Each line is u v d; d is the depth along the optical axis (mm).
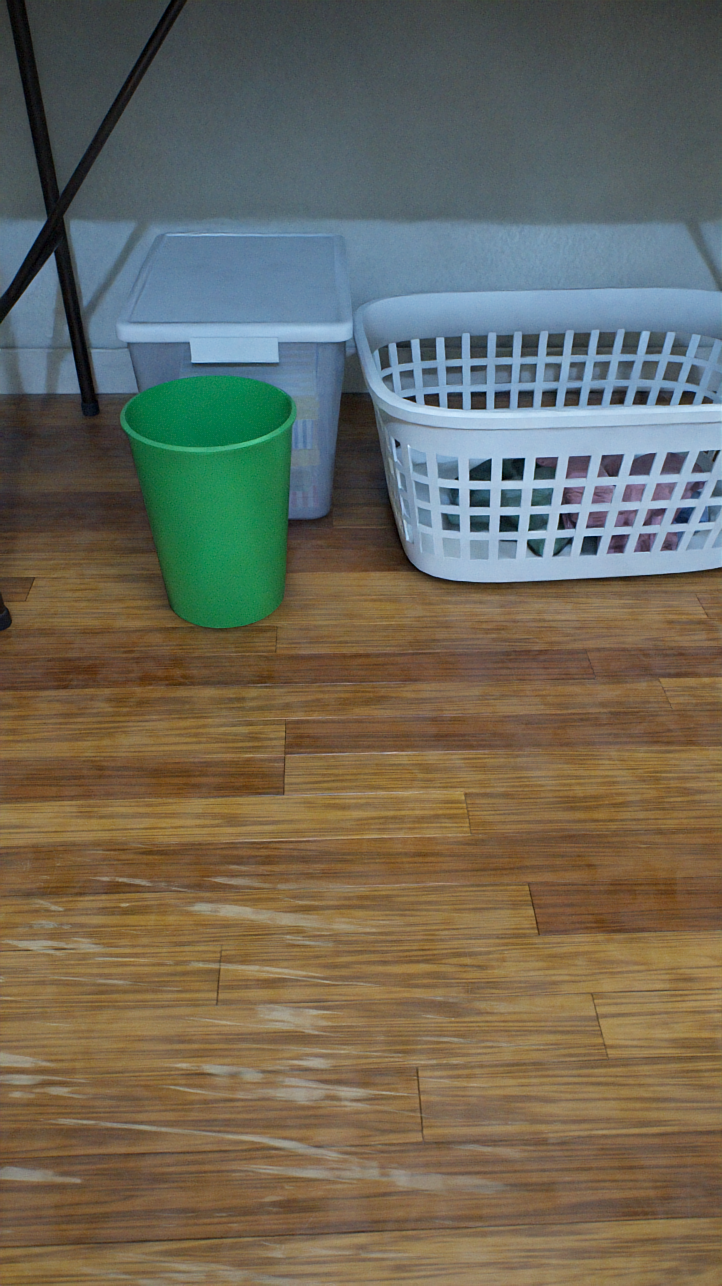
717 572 1273
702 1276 619
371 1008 765
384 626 1167
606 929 827
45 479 1446
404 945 812
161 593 1215
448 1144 683
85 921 826
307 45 1380
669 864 885
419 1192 657
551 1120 697
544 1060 733
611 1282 616
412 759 987
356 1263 622
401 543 1318
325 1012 762
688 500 1160
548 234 1564
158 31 1026
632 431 1074
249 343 1157
